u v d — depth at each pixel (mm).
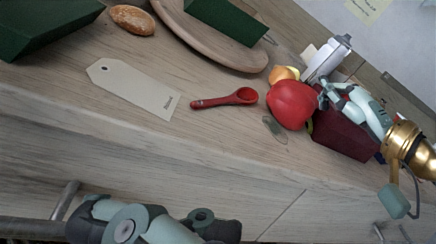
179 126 224
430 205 526
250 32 491
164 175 230
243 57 434
